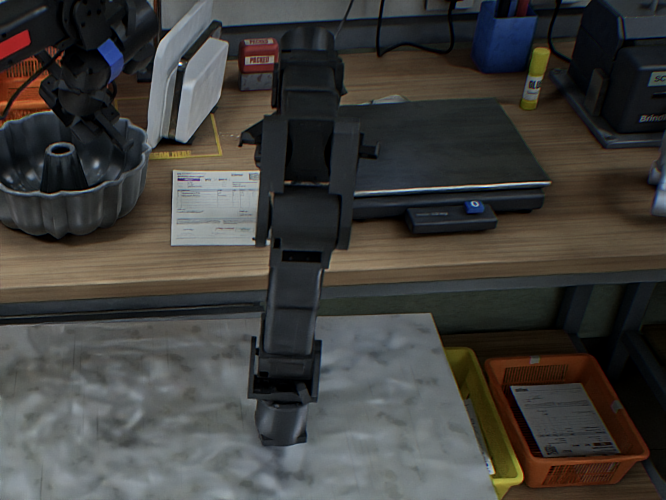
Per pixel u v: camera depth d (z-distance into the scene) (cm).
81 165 153.2
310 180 95.5
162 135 169.4
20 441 126.7
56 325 143.4
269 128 92.4
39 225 147.3
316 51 111.1
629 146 163.4
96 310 150.9
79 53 117.5
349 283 144.6
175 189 160.2
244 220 152.9
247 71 181.3
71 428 128.0
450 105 167.0
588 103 170.3
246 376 133.7
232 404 129.9
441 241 146.9
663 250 142.9
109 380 134.3
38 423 128.9
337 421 126.8
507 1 177.7
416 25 192.5
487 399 205.8
